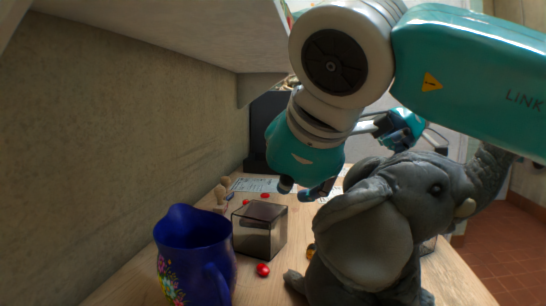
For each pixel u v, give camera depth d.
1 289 0.177
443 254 0.417
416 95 0.128
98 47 0.327
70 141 0.294
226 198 0.693
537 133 0.093
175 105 0.573
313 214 0.627
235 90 1.021
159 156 0.518
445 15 0.110
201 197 0.737
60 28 0.254
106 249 0.359
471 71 0.101
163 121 0.527
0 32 0.102
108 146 0.369
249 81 1.026
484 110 0.107
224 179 0.696
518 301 0.986
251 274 0.395
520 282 1.130
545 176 1.818
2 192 0.195
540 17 1.688
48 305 0.236
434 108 0.126
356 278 0.223
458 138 1.562
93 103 0.331
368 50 0.125
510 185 2.392
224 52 0.584
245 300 0.335
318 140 0.208
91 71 0.320
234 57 0.655
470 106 0.111
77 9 0.237
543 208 1.806
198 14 0.313
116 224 0.387
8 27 0.104
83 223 0.315
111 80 0.364
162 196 0.532
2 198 0.195
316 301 0.274
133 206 0.434
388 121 0.262
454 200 0.211
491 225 1.919
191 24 0.355
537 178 1.937
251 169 0.990
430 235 0.219
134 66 0.417
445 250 0.429
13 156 0.210
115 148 0.385
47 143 0.257
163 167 0.534
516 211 2.133
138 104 0.439
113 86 0.370
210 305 0.268
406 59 0.119
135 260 0.410
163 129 0.529
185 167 0.636
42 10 0.214
